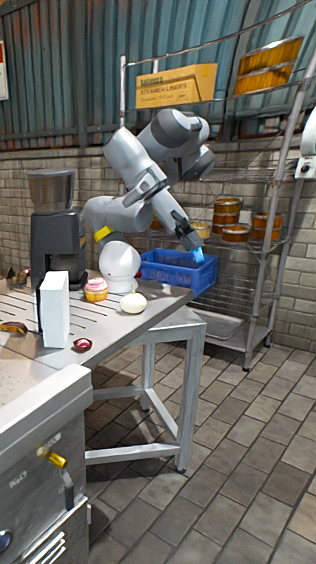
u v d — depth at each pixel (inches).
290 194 81.21
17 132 132.46
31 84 121.59
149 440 70.66
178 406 77.98
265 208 85.20
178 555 51.63
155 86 79.34
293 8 61.32
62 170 41.73
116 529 56.08
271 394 77.95
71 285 45.55
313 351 88.52
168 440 70.23
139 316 38.23
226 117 86.12
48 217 43.39
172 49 91.64
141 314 38.56
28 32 115.88
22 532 28.80
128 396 75.54
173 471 64.02
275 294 87.04
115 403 80.77
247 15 79.52
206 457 65.89
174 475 63.30
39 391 26.76
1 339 37.03
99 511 58.96
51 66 115.37
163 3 89.61
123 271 42.66
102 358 33.80
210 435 70.03
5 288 48.91
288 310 89.27
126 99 103.18
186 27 88.20
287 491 58.40
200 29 86.32
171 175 55.01
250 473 61.82
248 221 88.57
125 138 40.13
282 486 59.20
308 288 84.83
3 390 29.73
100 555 52.88
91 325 37.62
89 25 102.68
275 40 79.56
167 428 65.84
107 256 42.99
